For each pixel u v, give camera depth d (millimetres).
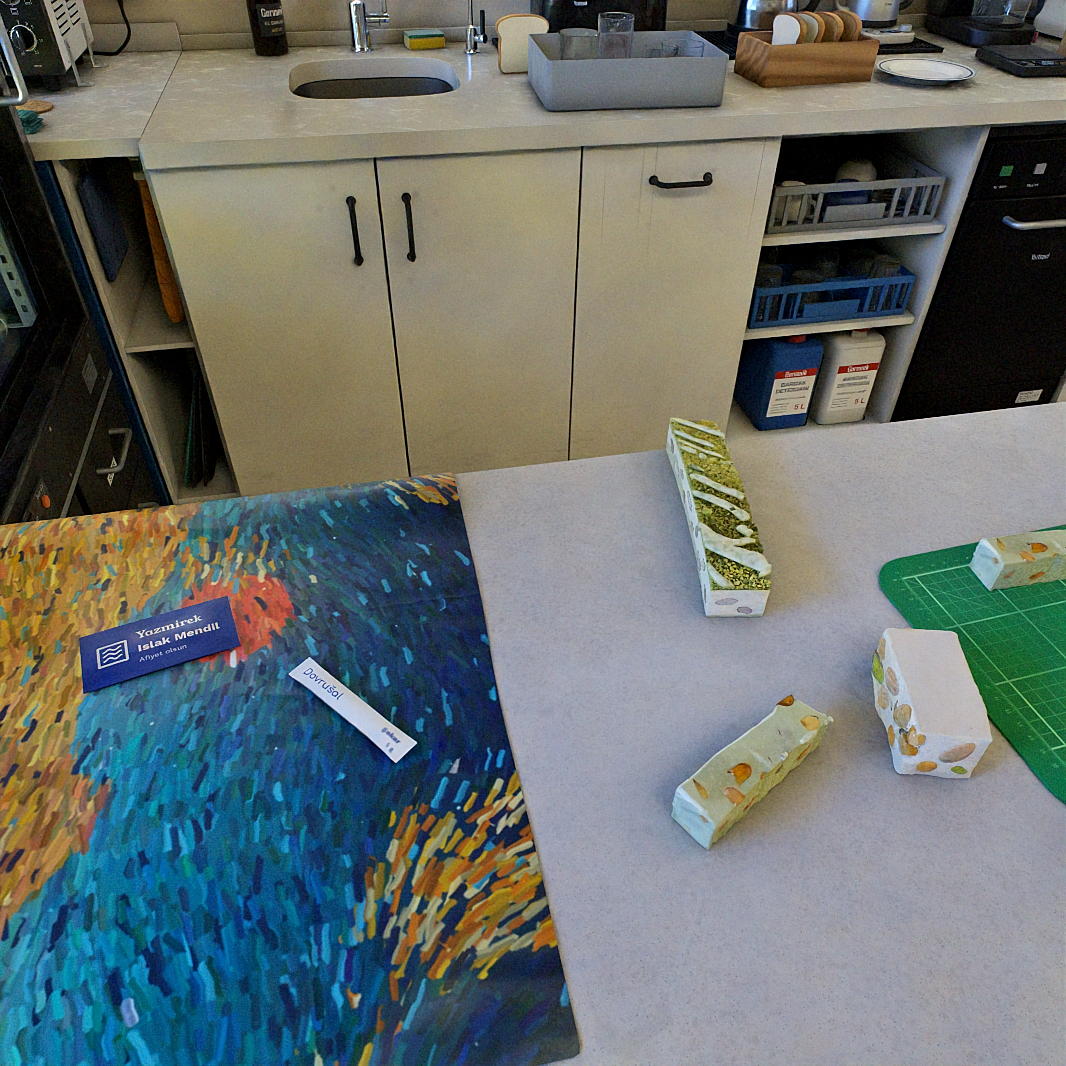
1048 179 1784
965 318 1978
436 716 507
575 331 1779
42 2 1490
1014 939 411
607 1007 385
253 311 1602
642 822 456
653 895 425
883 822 458
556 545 627
